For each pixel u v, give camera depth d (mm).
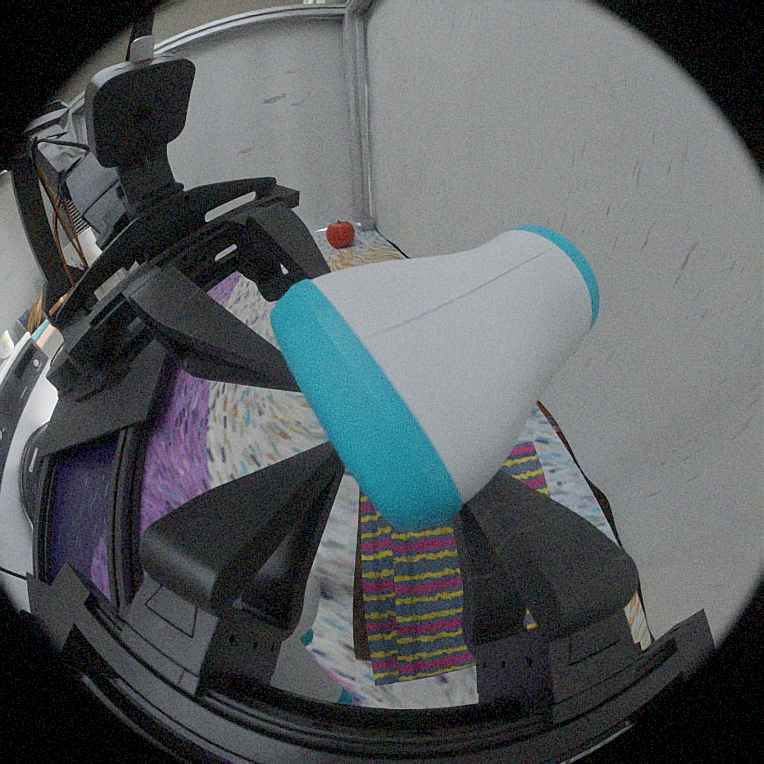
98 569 95
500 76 99
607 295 133
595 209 112
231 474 199
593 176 99
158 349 267
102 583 86
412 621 100
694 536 53
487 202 220
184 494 180
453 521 72
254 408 247
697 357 68
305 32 158
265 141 383
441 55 124
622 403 140
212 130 302
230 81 212
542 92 84
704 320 58
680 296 74
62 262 126
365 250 504
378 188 494
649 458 115
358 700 74
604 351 152
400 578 119
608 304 135
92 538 116
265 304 377
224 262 109
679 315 78
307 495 57
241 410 245
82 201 56
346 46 207
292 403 251
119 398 210
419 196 357
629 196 80
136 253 67
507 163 168
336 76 292
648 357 111
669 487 93
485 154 183
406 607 107
